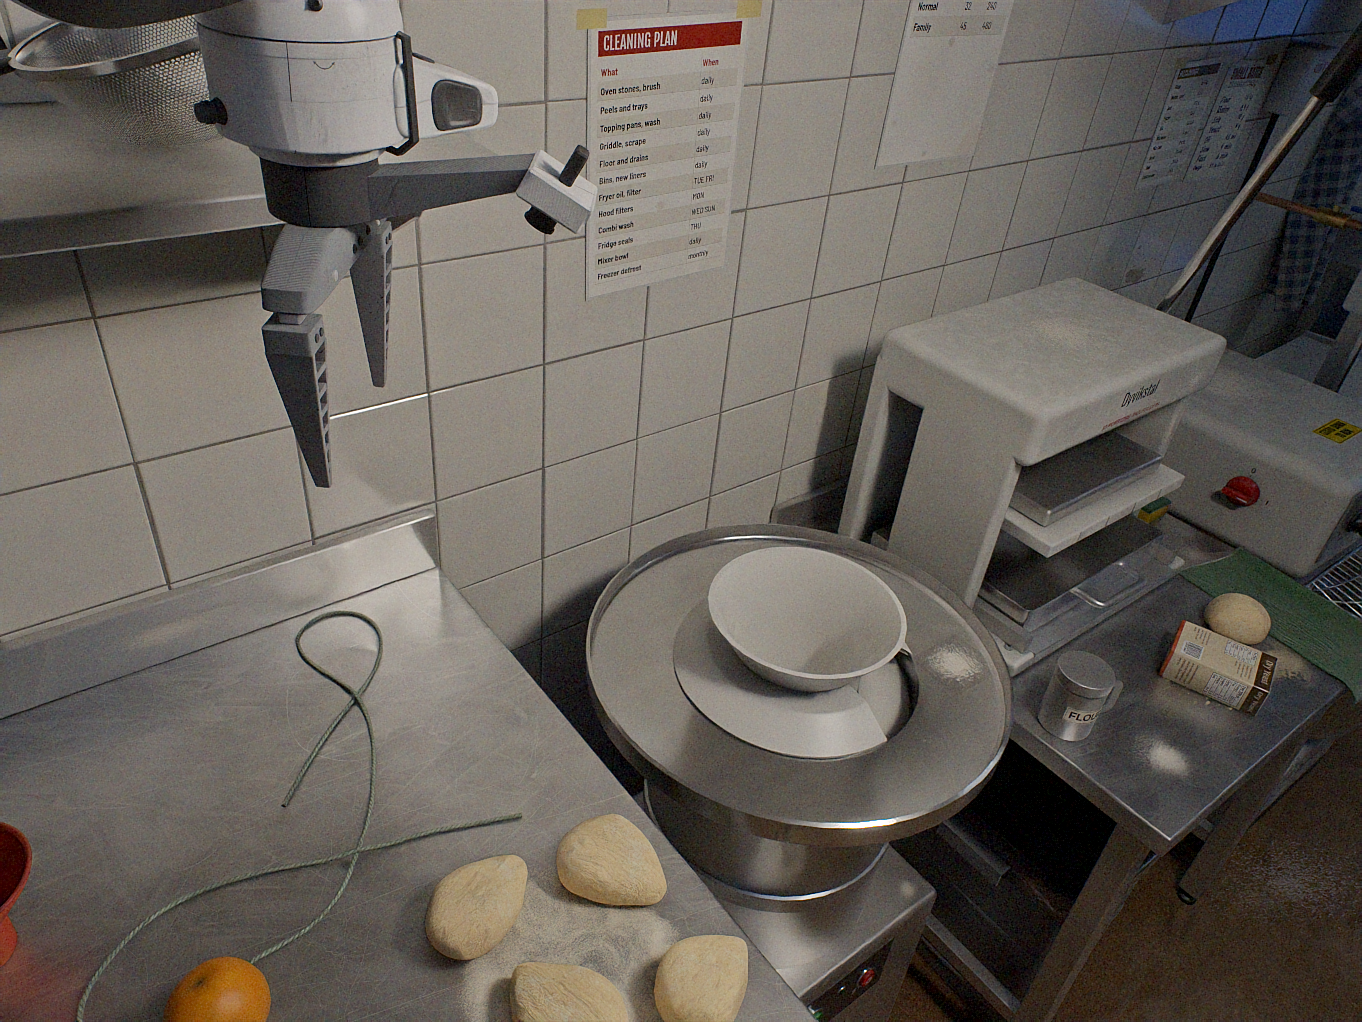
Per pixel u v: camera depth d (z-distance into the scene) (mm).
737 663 1130
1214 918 1946
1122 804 1236
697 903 867
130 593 1004
